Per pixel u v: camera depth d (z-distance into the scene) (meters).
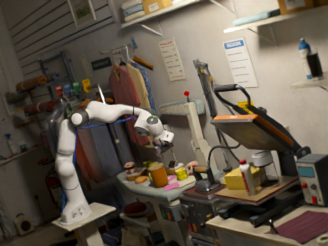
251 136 2.832
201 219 3.238
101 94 4.415
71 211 3.618
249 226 2.747
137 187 3.812
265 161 2.726
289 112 3.091
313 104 2.902
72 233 6.392
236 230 2.755
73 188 3.624
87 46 5.066
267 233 2.588
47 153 7.283
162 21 3.841
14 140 7.067
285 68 2.982
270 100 3.192
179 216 3.476
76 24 5.005
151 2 3.452
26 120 7.126
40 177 7.244
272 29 2.940
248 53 3.189
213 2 3.287
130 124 4.360
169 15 3.739
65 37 5.432
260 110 2.801
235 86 2.697
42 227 7.071
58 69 5.932
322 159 2.619
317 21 2.651
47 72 6.277
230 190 2.936
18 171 7.100
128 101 4.209
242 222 2.828
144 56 4.240
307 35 2.747
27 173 7.159
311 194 2.692
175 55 3.854
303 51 2.605
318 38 2.691
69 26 5.208
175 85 4.017
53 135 5.152
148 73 4.286
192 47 3.656
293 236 2.457
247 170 2.717
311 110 2.932
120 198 5.420
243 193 2.823
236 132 2.884
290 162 3.072
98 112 3.547
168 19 3.768
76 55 5.365
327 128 2.878
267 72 3.122
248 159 3.596
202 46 3.557
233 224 2.841
